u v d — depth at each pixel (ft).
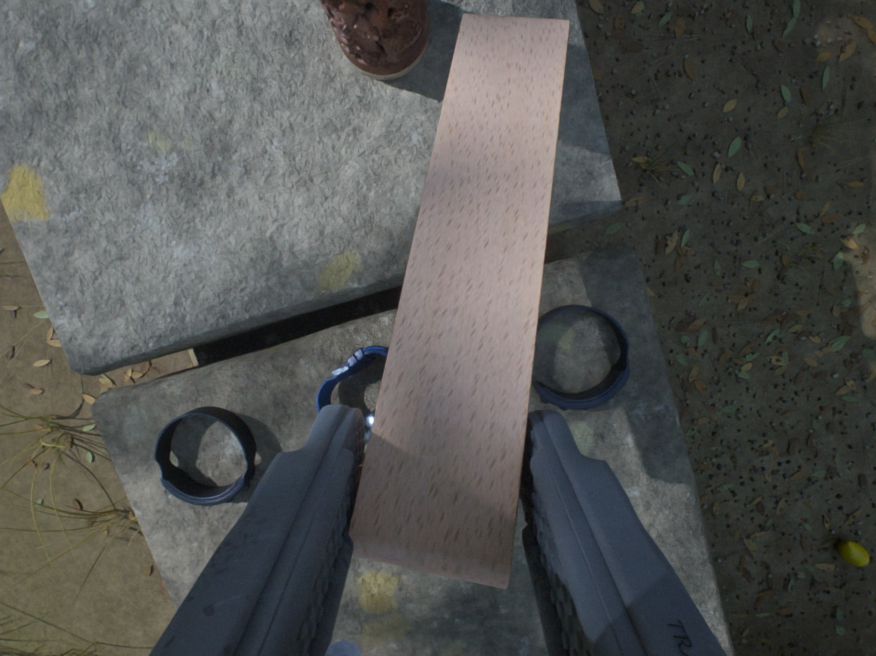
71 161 0.924
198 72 0.886
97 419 1.007
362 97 0.881
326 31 0.865
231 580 0.195
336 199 0.913
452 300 0.372
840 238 3.121
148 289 0.958
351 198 0.911
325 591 0.260
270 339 1.219
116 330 0.975
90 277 0.959
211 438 1.004
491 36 0.474
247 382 0.980
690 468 0.986
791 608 3.559
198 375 0.997
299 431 0.992
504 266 0.380
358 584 1.045
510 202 0.401
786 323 3.217
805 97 2.989
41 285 0.966
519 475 0.322
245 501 1.024
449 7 0.851
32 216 0.944
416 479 0.325
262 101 0.889
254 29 0.870
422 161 0.895
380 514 0.318
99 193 0.932
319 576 0.245
